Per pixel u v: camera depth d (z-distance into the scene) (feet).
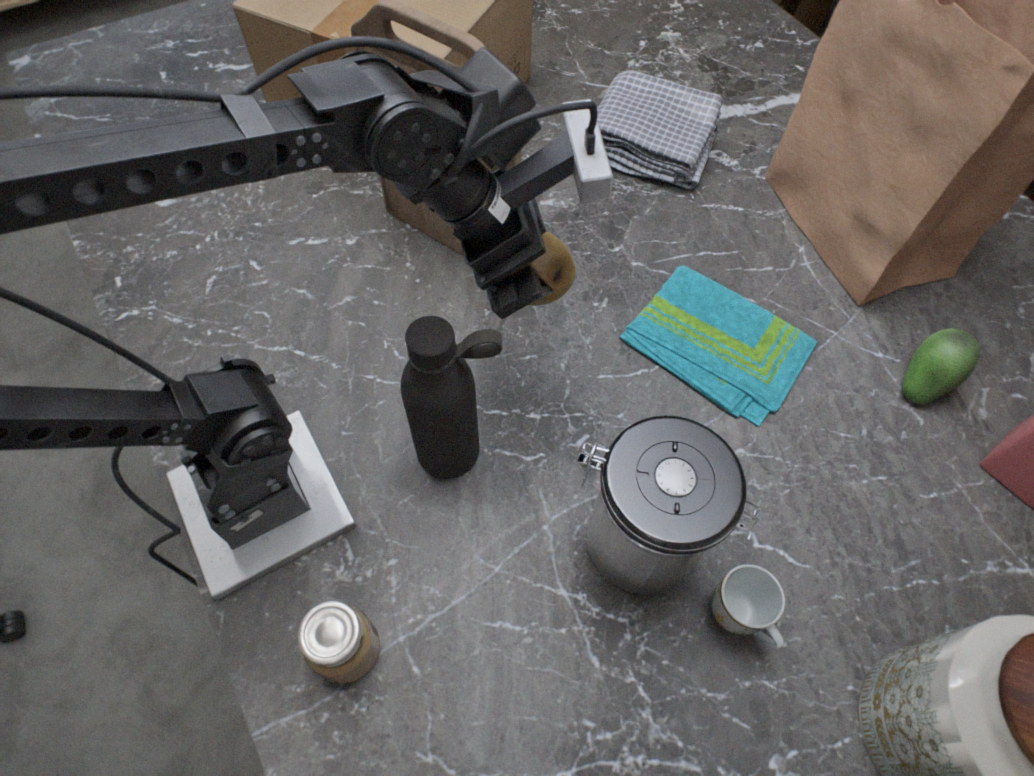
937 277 3.091
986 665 1.766
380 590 2.381
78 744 4.754
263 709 2.188
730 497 1.943
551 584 2.402
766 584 2.261
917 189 2.541
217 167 1.367
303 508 2.428
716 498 1.941
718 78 3.808
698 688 2.243
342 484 2.573
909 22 2.369
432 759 2.127
